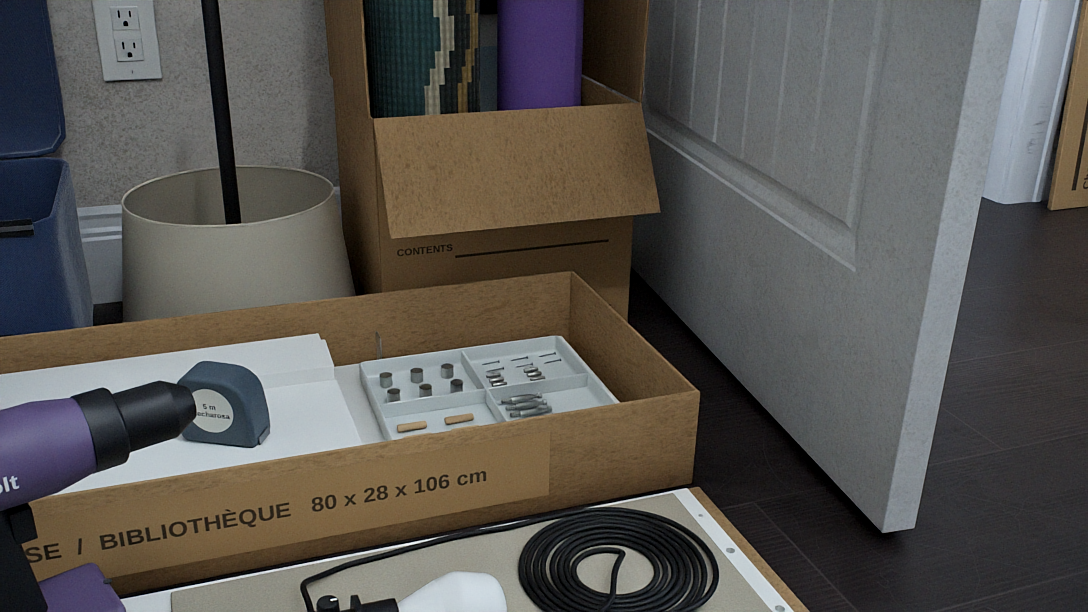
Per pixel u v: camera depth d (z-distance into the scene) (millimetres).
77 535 810
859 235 924
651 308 1420
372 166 1167
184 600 801
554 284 1255
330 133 1430
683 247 1325
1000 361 1286
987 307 1447
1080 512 983
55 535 804
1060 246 1693
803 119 1008
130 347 1102
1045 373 1258
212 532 851
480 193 1155
